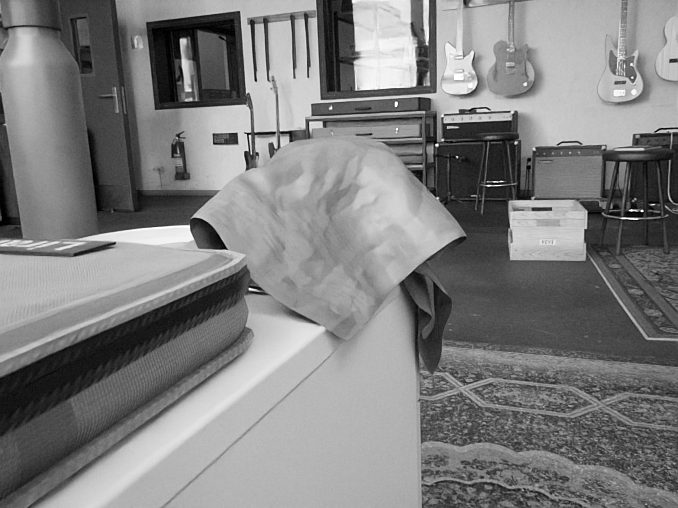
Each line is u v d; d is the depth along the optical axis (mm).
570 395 1635
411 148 6065
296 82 6379
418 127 5586
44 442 197
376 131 5736
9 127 603
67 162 611
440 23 5729
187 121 6964
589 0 5243
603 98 5202
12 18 585
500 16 5526
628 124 5319
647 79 5200
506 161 4906
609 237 3697
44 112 594
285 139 6555
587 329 2142
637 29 5156
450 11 5675
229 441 270
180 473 238
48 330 207
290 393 328
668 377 1722
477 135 4744
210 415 257
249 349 329
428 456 1368
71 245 320
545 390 1671
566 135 5518
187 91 8318
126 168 5761
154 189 7324
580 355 1902
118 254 309
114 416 228
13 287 255
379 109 5674
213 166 6955
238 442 281
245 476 288
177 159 6956
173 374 258
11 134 603
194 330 274
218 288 291
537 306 2423
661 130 5236
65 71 602
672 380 1702
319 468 367
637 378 1723
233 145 6805
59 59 598
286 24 6293
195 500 252
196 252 329
